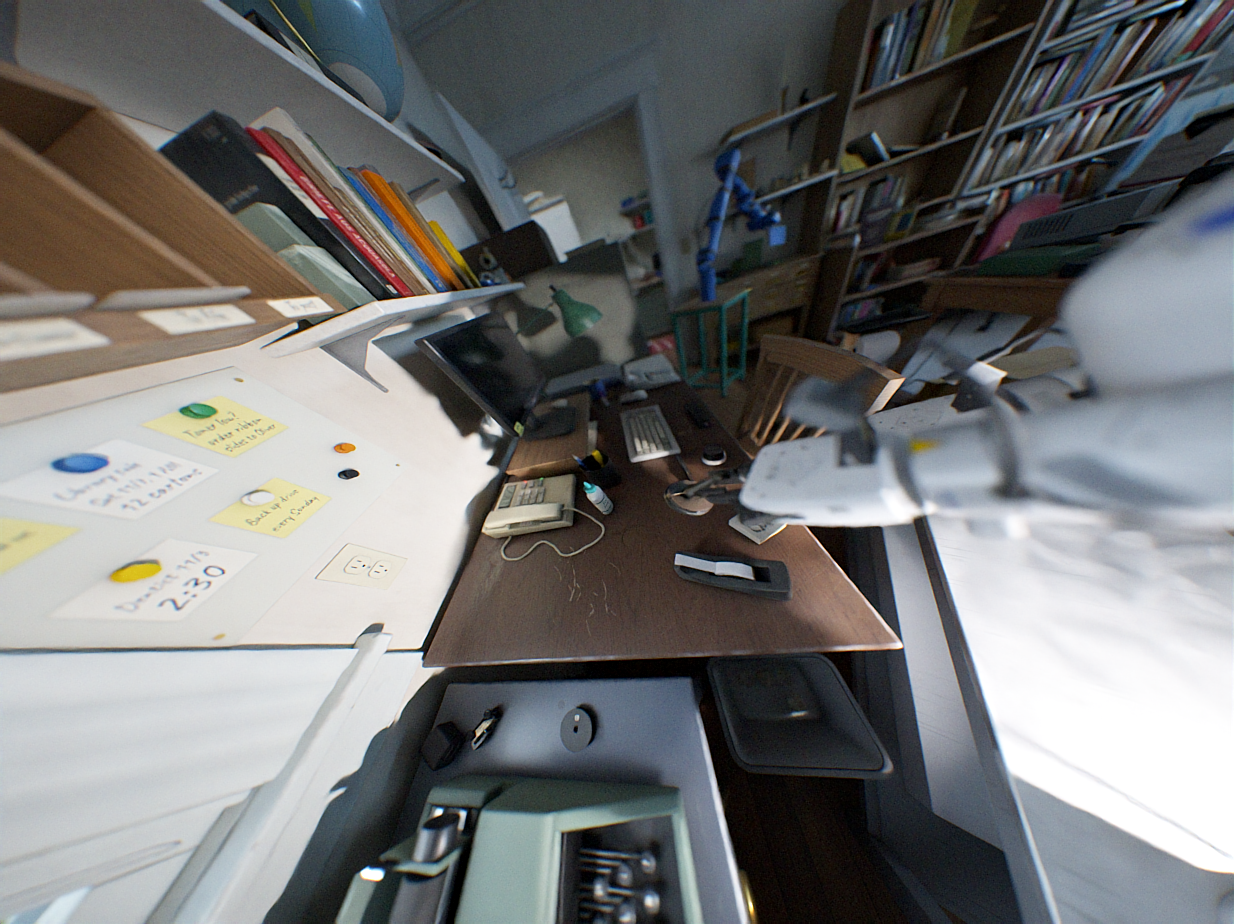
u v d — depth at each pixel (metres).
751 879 0.538
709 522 0.493
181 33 0.291
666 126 1.535
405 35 1.268
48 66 0.280
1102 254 0.695
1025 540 0.426
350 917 0.231
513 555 0.567
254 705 0.283
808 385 0.151
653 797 0.283
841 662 0.746
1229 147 1.275
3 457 0.217
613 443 0.811
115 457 0.260
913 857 0.448
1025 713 0.302
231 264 0.293
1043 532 0.428
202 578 0.283
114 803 0.208
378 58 0.538
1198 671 0.292
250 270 0.298
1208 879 0.218
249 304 0.252
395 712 0.391
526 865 0.241
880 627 0.313
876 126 1.550
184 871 0.242
